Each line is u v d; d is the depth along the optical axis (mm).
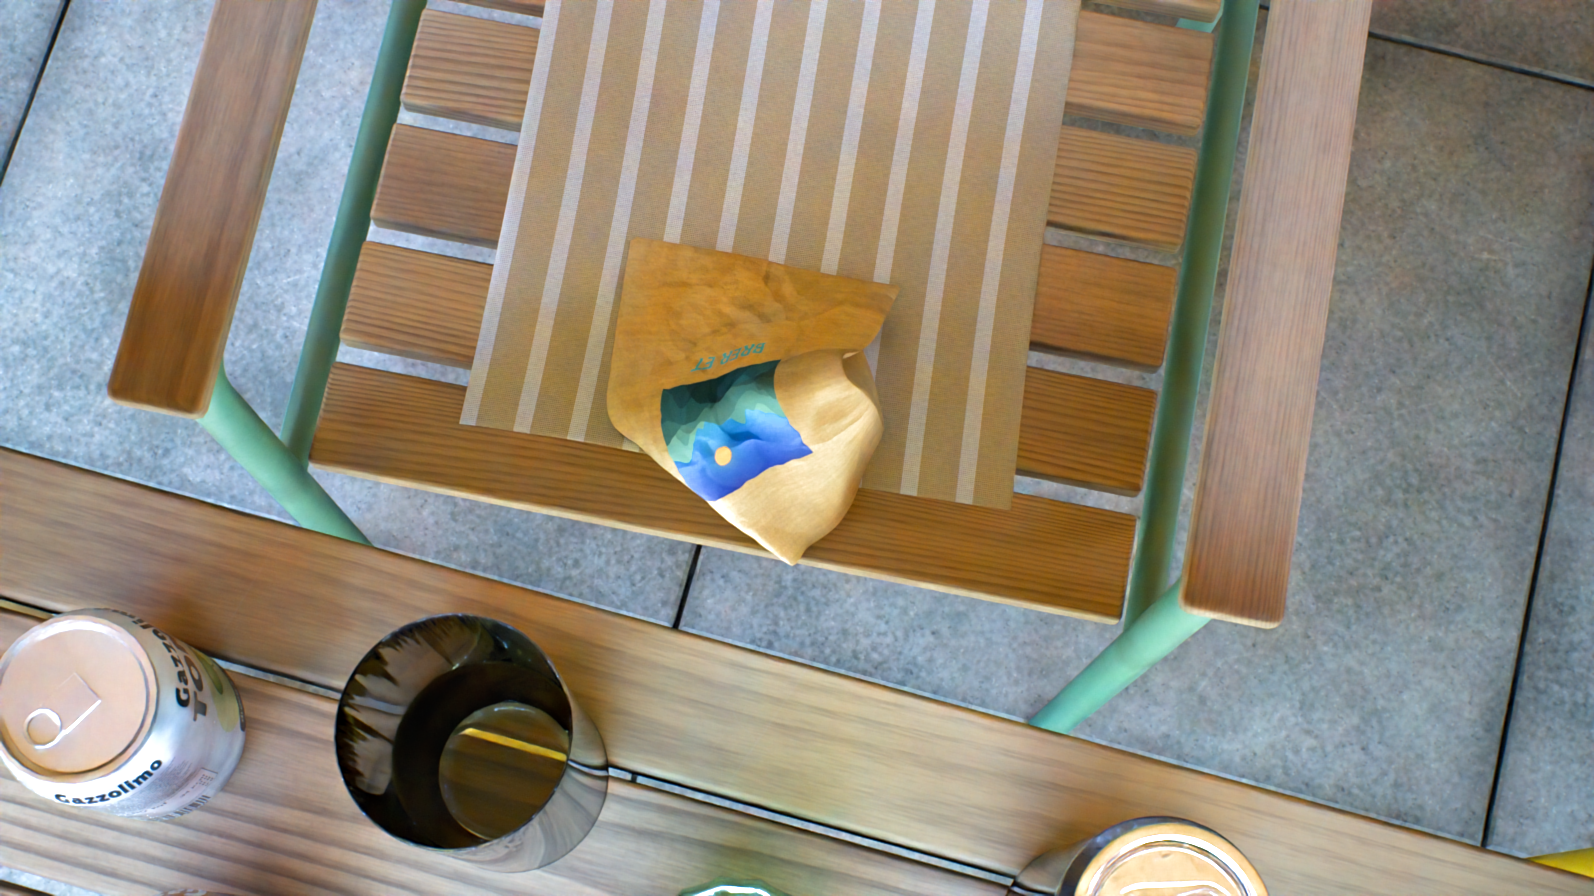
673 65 1193
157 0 1692
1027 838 795
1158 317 1158
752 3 1202
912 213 1172
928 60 1193
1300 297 930
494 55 1196
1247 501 909
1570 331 1620
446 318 1160
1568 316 1623
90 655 701
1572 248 1636
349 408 1149
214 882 794
